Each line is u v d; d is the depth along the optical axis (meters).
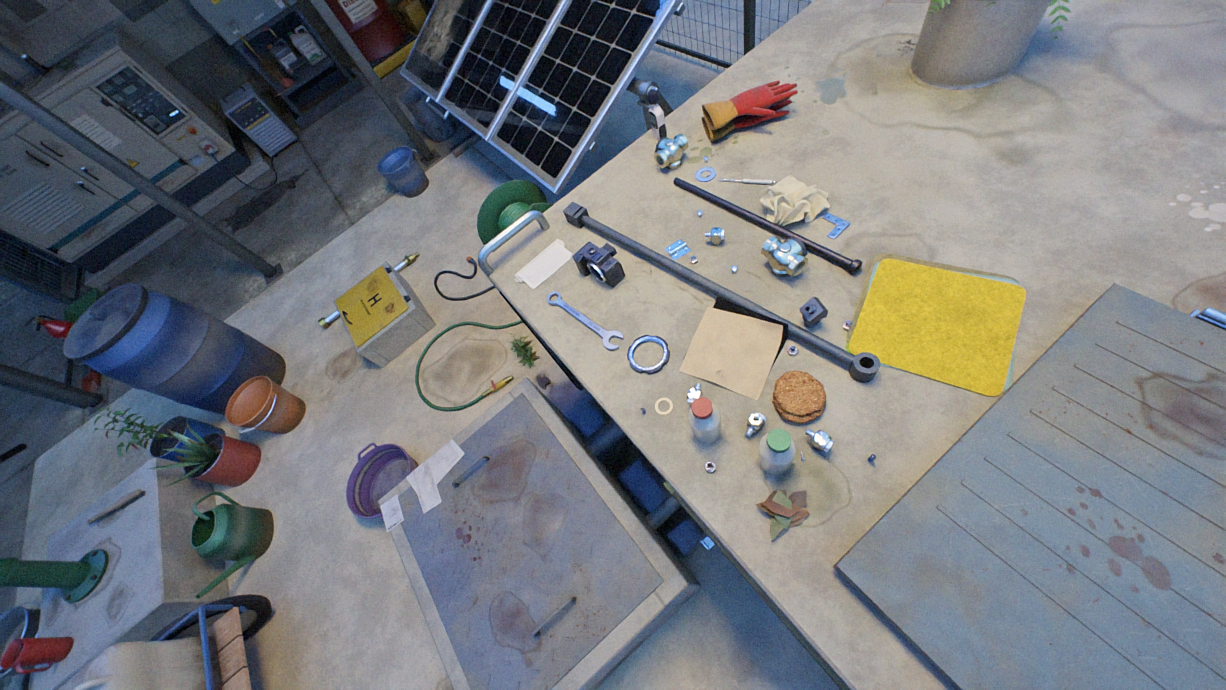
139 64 3.448
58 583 1.923
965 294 0.886
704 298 1.062
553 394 2.167
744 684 1.437
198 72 4.249
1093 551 0.623
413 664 1.745
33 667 2.016
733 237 1.126
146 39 3.937
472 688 1.254
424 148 3.441
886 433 0.812
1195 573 0.586
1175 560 0.597
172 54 4.082
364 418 2.427
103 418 3.082
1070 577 0.617
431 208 3.212
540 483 1.494
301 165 4.125
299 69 4.228
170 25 3.971
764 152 1.240
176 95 3.702
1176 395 0.682
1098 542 0.626
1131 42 1.078
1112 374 0.719
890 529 0.701
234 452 2.360
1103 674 0.565
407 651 1.775
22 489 2.950
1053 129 1.021
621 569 1.296
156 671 1.457
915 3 1.369
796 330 0.922
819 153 1.182
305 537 2.164
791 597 0.733
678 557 1.654
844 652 0.681
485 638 1.307
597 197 1.342
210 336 2.370
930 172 1.057
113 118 3.492
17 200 3.448
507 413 1.664
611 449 1.782
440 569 1.446
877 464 0.792
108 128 3.508
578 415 2.074
